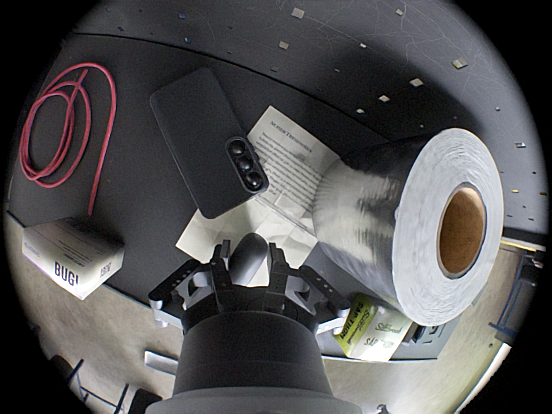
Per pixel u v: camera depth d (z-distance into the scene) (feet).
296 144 0.854
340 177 0.713
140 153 0.766
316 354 0.321
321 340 0.949
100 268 0.588
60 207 0.714
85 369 3.541
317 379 0.263
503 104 0.331
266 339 0.298
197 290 0.599
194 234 0.824
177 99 0.735
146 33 0.660
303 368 0.268
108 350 3.646
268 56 0.678
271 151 0.842
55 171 0.694
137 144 0.760
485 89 0.340
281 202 0.864
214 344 0.288
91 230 0.734
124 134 0.746
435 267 0.442
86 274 0.494
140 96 0.742
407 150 0.459
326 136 0.871
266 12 0.455
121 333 3.684
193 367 0.259
